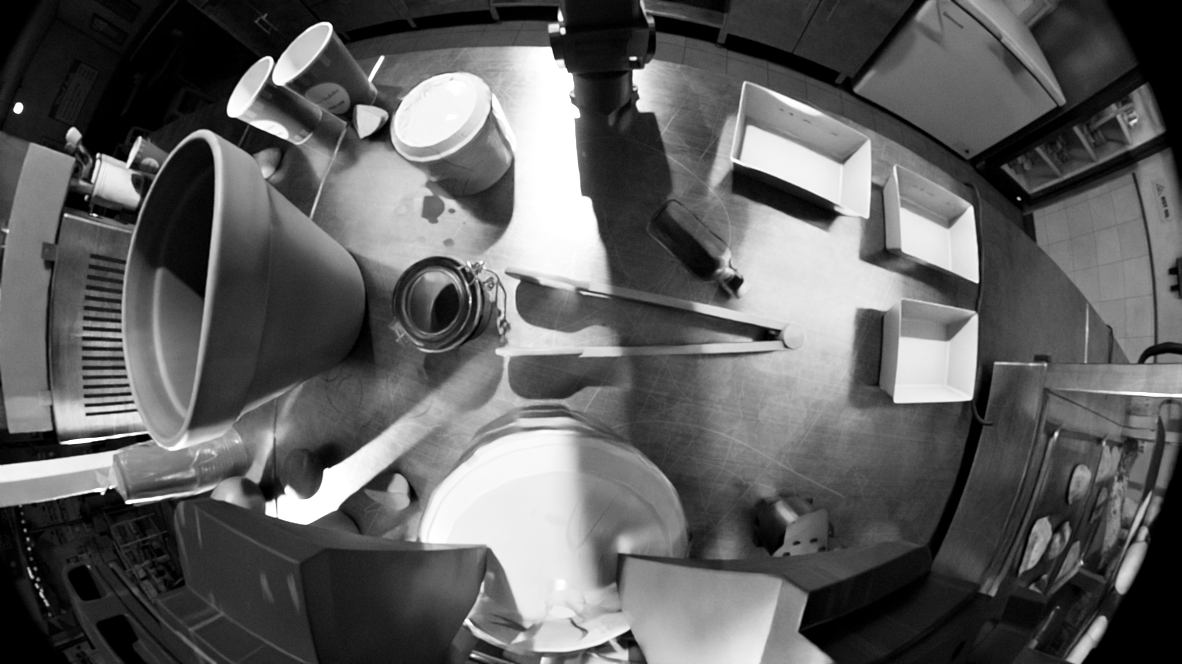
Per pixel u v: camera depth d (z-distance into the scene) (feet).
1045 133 1.393
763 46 4.029
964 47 1.632
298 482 0.943
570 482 0.329
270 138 1.291
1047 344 0.713
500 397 1.045
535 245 1.065
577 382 1.022
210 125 1.449
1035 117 1.410
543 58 1.118
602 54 0.704
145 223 0.531
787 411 0.939
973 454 0.788
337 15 4.021
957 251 0.836
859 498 0.872
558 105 1.094
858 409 0.904
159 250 0.616
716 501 0.944
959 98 2.395
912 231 0.907
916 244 0.902
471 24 4.640
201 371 0.405
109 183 1.033
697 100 1.039
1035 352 0.737
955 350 0.820
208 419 0.453
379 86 1.207
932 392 0.808
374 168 1.166
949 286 0.871
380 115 1.088
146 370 0.539
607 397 1.008
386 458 1.078
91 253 0.573
